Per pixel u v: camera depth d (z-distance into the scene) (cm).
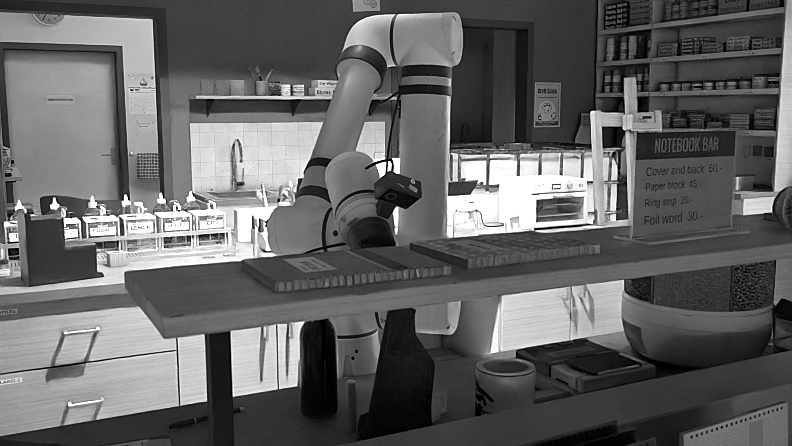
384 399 120.6
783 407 105.7
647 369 149.4
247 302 78.4
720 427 99.1
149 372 262.0
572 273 94.7
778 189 528.5
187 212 336.6
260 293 82.3
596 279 96.5
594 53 674.1
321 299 80.1
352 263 92.0
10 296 238.6
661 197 115.9
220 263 98.4
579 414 113.4
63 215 281.7
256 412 144.7
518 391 127.7
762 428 103.5
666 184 116.0
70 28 722.6
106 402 256.9
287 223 151.9
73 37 724.7
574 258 101.2
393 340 120.1
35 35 710.3
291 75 554.3
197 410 145.7
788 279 542.3
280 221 152.4
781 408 105.5
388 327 122.9
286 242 152.2
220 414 88.0
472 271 93.2
